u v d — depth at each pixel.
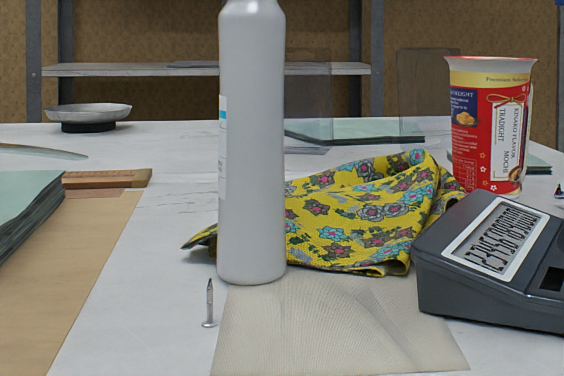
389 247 0.412
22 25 2.240
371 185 0.508
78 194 0.582
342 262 0.401
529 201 0.570
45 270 0.402
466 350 0.306
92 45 2.280
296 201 0.465
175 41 2.326
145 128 0.962
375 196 0.488
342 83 2.430
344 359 0.295
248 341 0.311
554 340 0.317
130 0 2.297
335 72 2.017
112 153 0.773
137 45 2.305
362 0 2.434
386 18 2.451
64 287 0.376
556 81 2.571
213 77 2.351
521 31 2.541
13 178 0.542
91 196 0.575
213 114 2.355
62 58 2.238
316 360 0.294
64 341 0.312
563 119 2.568
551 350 0.307
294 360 0.294
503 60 0.528
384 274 0.390
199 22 2.338
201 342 0.313
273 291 0.370
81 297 0.362
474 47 2.511
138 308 0.350
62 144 0.829
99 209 0.536
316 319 0.335
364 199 0.479
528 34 2.546
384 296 0.364
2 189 0.510
